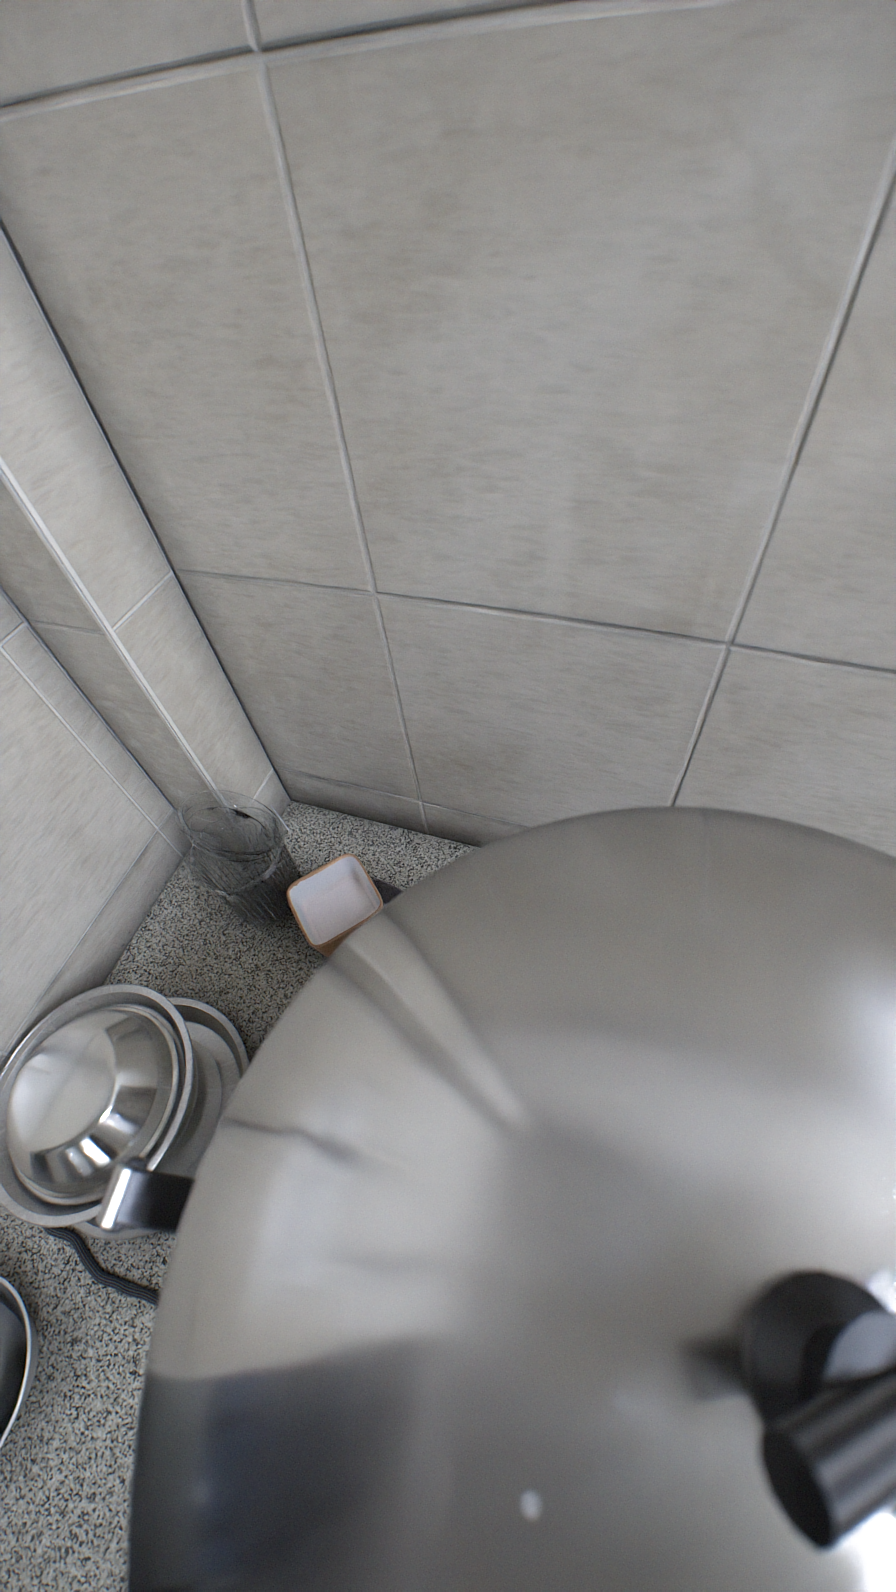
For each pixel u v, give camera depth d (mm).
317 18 229
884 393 271
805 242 239
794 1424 88
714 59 207
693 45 205
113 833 665
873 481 302
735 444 312
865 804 489
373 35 230
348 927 686
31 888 573
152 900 751
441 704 570
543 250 271
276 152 271
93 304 359
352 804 793
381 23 225
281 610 537
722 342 278
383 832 790
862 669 394
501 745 590
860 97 202
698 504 344
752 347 275
